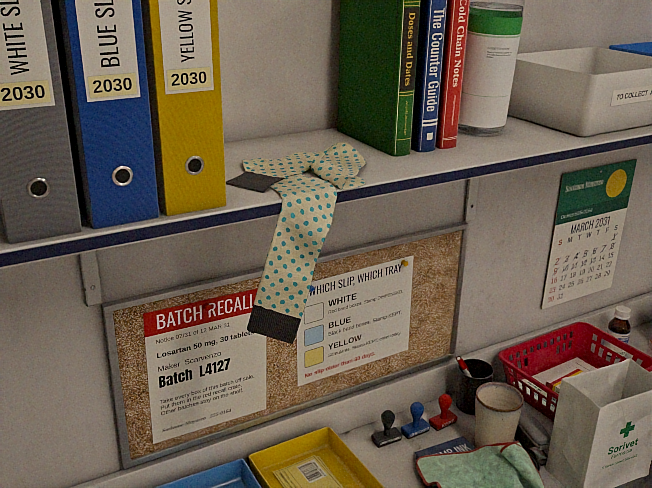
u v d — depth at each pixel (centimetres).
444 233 134.4
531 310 159.1
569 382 125.0
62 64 72.5
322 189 86.9
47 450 110.7
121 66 70.4
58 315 103.4
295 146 104.9
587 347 165.4
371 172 94.3
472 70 107.5
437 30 96.3
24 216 71.0
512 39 105.1
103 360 109.8
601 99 109.7
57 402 108.5
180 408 118.9
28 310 100.9
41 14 65.1
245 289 116.8
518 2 125.0
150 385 114.3
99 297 104.8
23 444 108.2
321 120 113.6
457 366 150.5
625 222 164.7
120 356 109.7
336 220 122.5
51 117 68.9
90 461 115.4
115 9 68.2
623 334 163.4
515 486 122.3
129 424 115.1
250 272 116.1
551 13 129.8
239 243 114.4
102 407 112.8
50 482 113.1
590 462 121.3
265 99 107.4
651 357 152.5
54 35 66.3
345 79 108.1
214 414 123.0
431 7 94.8
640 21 142.4
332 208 87.1
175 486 121.7
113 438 116.0
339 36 107.2
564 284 160.8
